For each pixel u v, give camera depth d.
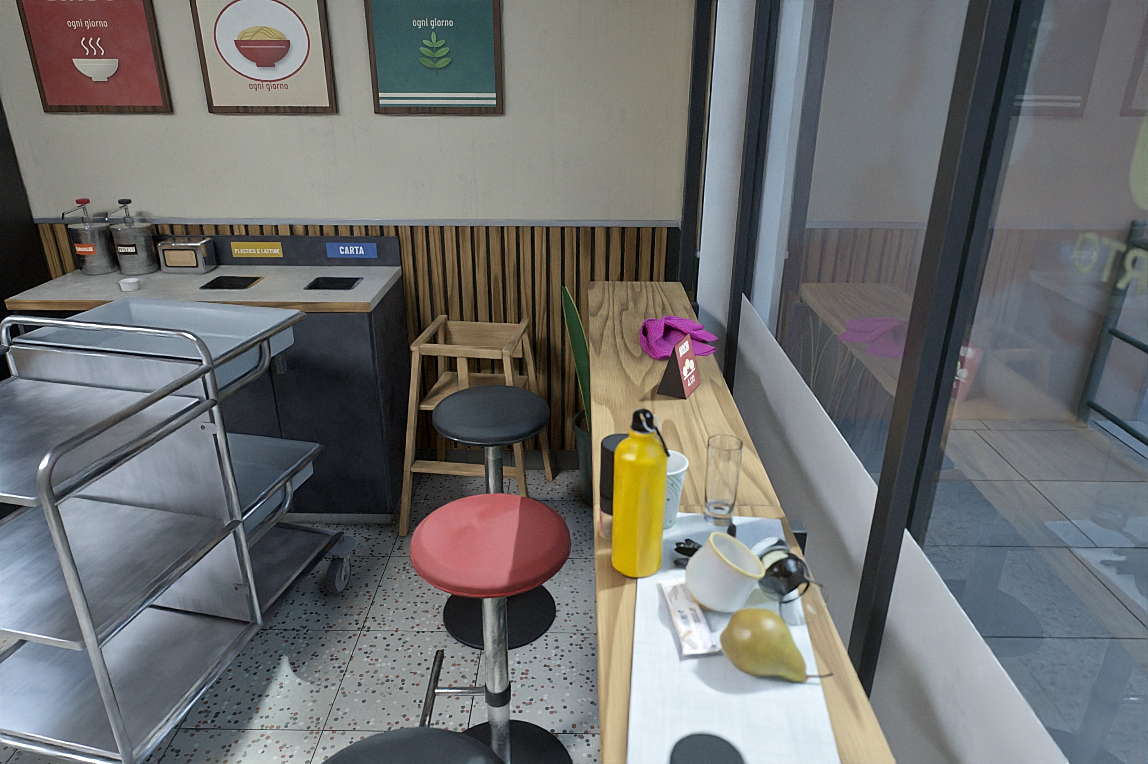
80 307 2.627
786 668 0.893
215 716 2.146
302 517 3.026
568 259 3.059
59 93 2.818
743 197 2.401
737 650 0.894
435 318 3.164
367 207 2.994
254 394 2.752
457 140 2.890
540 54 2.769
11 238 2.905
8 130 2.898
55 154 2.930
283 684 2.257
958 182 1.039
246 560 2.096
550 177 2.940
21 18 2.721
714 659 0.944
